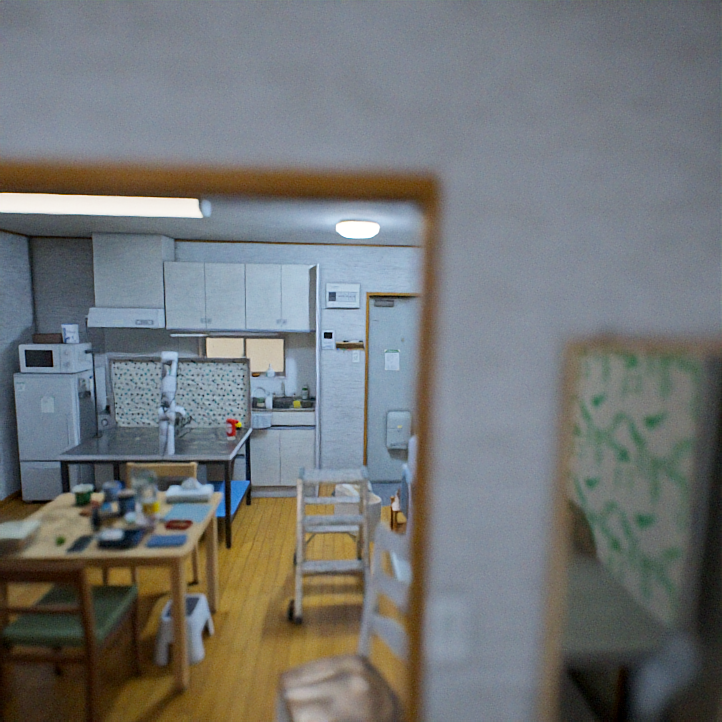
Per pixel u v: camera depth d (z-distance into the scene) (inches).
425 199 32.28
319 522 110.37
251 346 191.53
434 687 36.09
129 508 96.83
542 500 34.72
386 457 201.79
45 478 164.74
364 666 71.52
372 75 30.34
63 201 105.99
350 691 67.04
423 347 32.48
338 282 186.71
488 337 32.94
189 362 163.27
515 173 31.66
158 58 29.45
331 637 102.46
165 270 168.89
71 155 29.84
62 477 134.03
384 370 197.03
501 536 34.87
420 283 33.88
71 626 78.23
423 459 33.35
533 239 32.28
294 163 30.72
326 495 178.68
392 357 196.53
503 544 34.96
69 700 85.14
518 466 34.27
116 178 29.88
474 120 31.07
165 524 91.91
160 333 184.86
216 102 29.97
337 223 139.45
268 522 155.79
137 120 29.82
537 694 36.71
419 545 34.15
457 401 33.38
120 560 82.02
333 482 112.84
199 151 30.28
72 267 179.91
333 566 109.23
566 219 32.25
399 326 195.11
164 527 92.32
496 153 31.42
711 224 32.91
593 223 32.40
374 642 101.17
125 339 184.33
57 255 179.05
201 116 30.02
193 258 182.21
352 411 193.56
